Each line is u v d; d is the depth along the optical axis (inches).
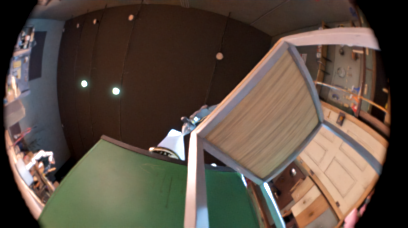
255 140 16.30
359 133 15.72
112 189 11.13
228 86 158.64
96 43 129.28
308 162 44.63
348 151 20.44
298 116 15.09
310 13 43.08
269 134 16.02
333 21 28.64
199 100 165.20
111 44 133.26
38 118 94.63
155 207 11.34
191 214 5.70
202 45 140.33
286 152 17.51
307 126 15.79
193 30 133.10
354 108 21.20
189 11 122.93
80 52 130.25
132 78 153.23
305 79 12.61
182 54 144.26
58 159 158.48
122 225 7.34
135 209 10.05
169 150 25.75
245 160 17.59
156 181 15.31
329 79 48.26
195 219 5.19
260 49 139.67
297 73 12.82
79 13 91.26
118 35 129.39
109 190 10.76
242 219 11.52
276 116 15.04
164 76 153.72
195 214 5.52
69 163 196.48
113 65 144.98
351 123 21.71
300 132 16.15
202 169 9.89
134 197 11.57
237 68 150.17
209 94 162.43
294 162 71.23
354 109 21.24
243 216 12.01
